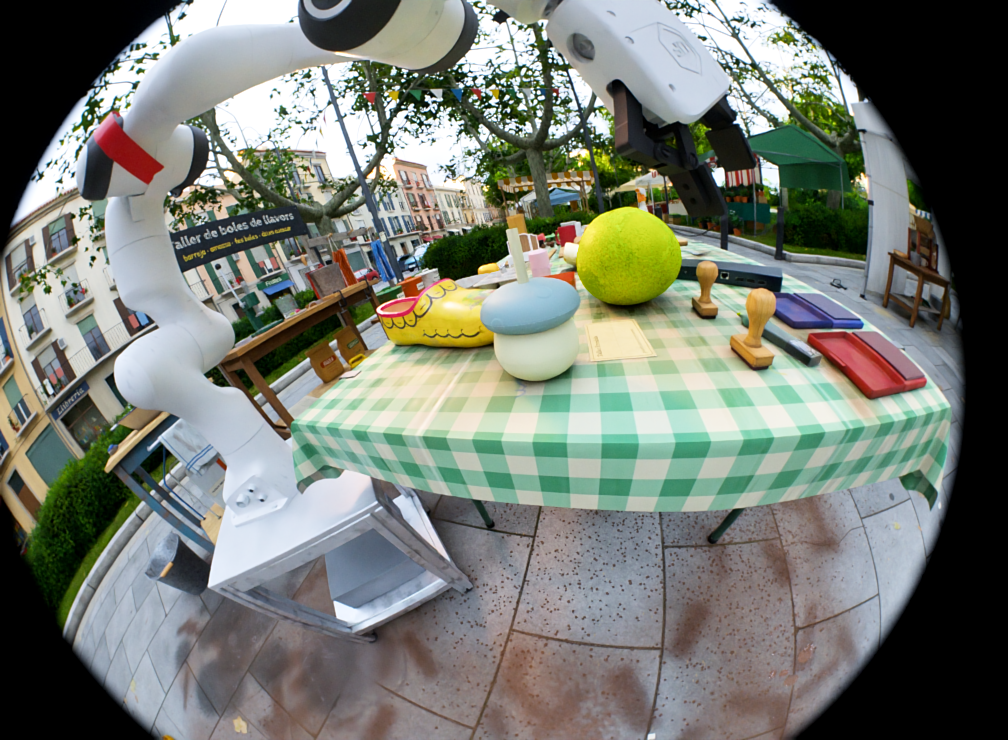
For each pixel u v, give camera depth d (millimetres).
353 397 327
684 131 90
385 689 420
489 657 478
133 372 190
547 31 71
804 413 111
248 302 1116
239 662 429
